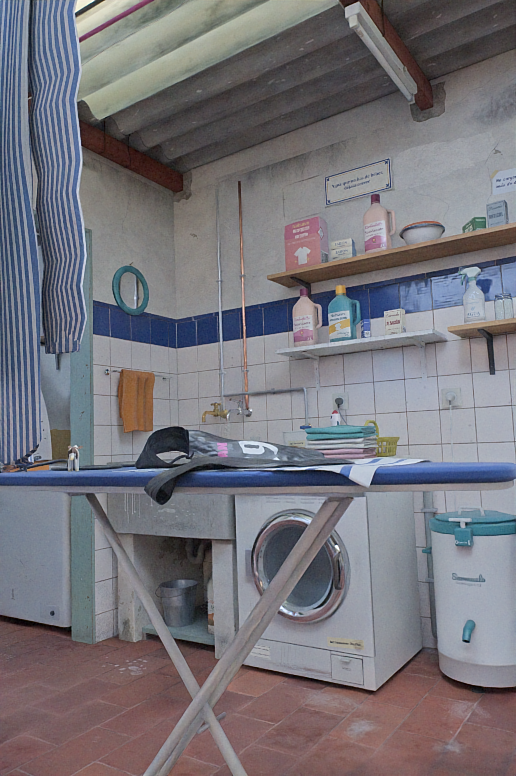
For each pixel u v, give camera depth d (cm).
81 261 71.7
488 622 220.1
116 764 179.7
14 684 245.1
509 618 220.2
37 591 320.7
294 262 307.0
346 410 300.4
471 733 190.9
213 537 264.0
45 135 73.8
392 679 236.4
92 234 315.1
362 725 198.9
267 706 215.9
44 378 429.0
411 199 289.1
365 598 225.1
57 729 203.8
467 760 175.0
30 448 70.8
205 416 324.9
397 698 218.8
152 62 273.4
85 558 298.3
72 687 239.7
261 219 335.9
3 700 229.5
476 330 254.0
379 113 301.2
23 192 73.6
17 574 330.6
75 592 300.6
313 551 103.8
